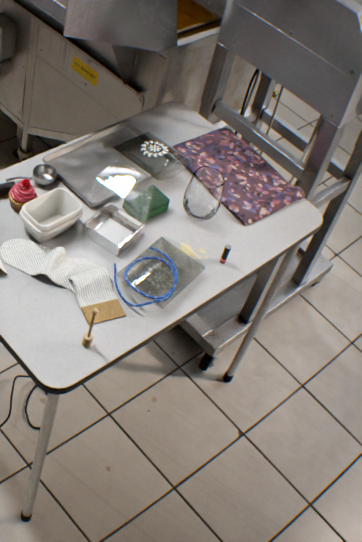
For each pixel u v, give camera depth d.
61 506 1.944
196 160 1.816
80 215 1.596
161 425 2.131
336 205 2.098
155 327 1.462
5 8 2.437
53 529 1.894
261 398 2.207
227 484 2.002
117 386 2.219
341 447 2.090
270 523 1.918
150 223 1.663
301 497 1.974
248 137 1.945
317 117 3.272
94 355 1.408
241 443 2.096
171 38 1.856
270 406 2.188
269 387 2.237
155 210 1.661
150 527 1.907
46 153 1.809
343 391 2.233
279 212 1.718
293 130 2.156
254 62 1.805
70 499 1.958
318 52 1.619
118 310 1.482
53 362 1.393
